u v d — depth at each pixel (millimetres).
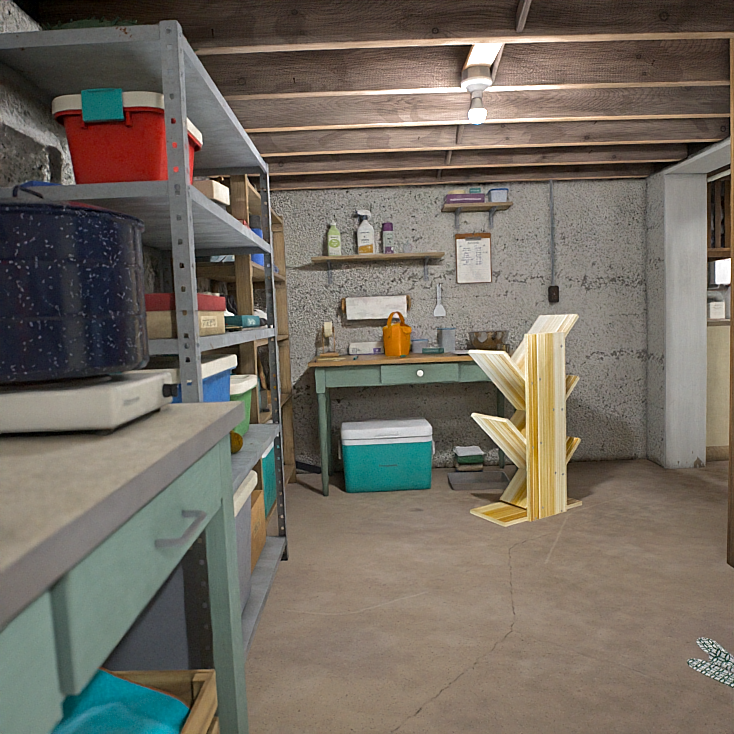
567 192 3888
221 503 1146
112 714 1035
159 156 1410
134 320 988
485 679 1678
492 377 3084
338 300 3928
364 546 2703
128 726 1011
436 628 1967
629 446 4028
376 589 2269
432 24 1815
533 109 2613
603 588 2196
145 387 1014
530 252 3918
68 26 1350
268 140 3009
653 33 1823
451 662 1769
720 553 2452
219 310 1656
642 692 1585
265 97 2244
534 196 3888
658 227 3742
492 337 3630
